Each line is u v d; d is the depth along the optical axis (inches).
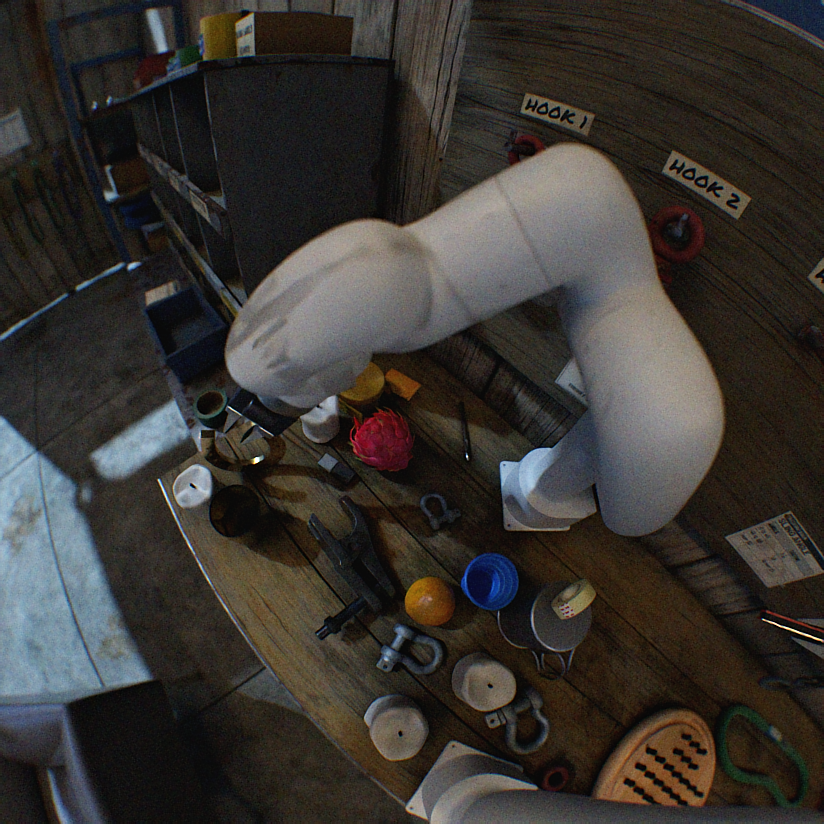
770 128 4.66
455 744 11.71
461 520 19.98
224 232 15.55
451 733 12.24
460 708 13.17
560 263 6.02
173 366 29.95
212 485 16.50
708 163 7.14
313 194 17.84
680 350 5.16
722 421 4.90
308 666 13.78
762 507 10.90
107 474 48.74
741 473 11.49
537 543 19.47
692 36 4.50
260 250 18.09
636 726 11.59
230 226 15.55
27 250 56.38
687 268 10.01
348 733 11.79
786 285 6.98
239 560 16.61
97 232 73.58
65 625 30.58
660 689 13.26
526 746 11.45
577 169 4.86
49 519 40.10
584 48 7.40
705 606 17.47
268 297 7.09
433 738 12.02
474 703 11.51
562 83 9.04
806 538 8.87
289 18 9.72
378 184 20.67
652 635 15.68
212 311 33.08
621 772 9.56
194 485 16.37
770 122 4.53
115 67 42.29
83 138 26.83
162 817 10.21
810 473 8.27
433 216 6.86
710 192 7.69
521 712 13.04
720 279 9.10
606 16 5.91
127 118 56.57
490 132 12.82
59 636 29.01
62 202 57.74
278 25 9.78
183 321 37.52
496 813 4.45
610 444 6.23
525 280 6.49
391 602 16.56
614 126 8.88
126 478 49.29
